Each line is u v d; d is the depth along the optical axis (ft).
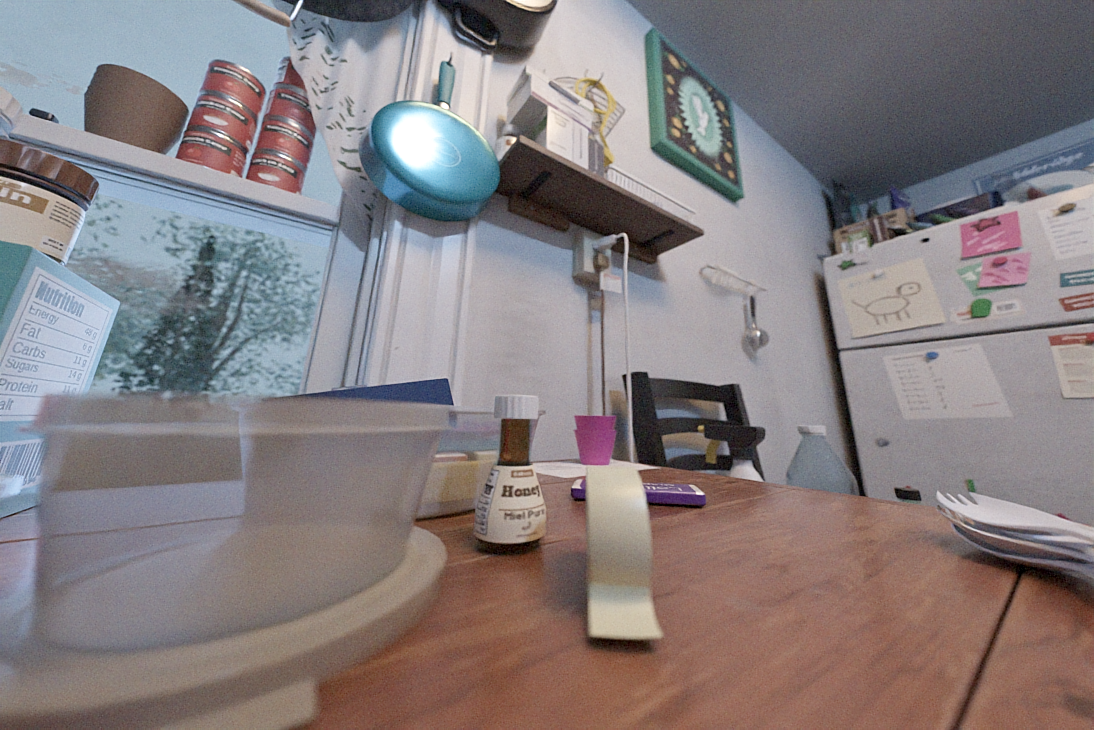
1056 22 3.495
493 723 0.233
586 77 2.589
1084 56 3.820
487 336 1.844
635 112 3.087
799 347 4.071
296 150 1.688
